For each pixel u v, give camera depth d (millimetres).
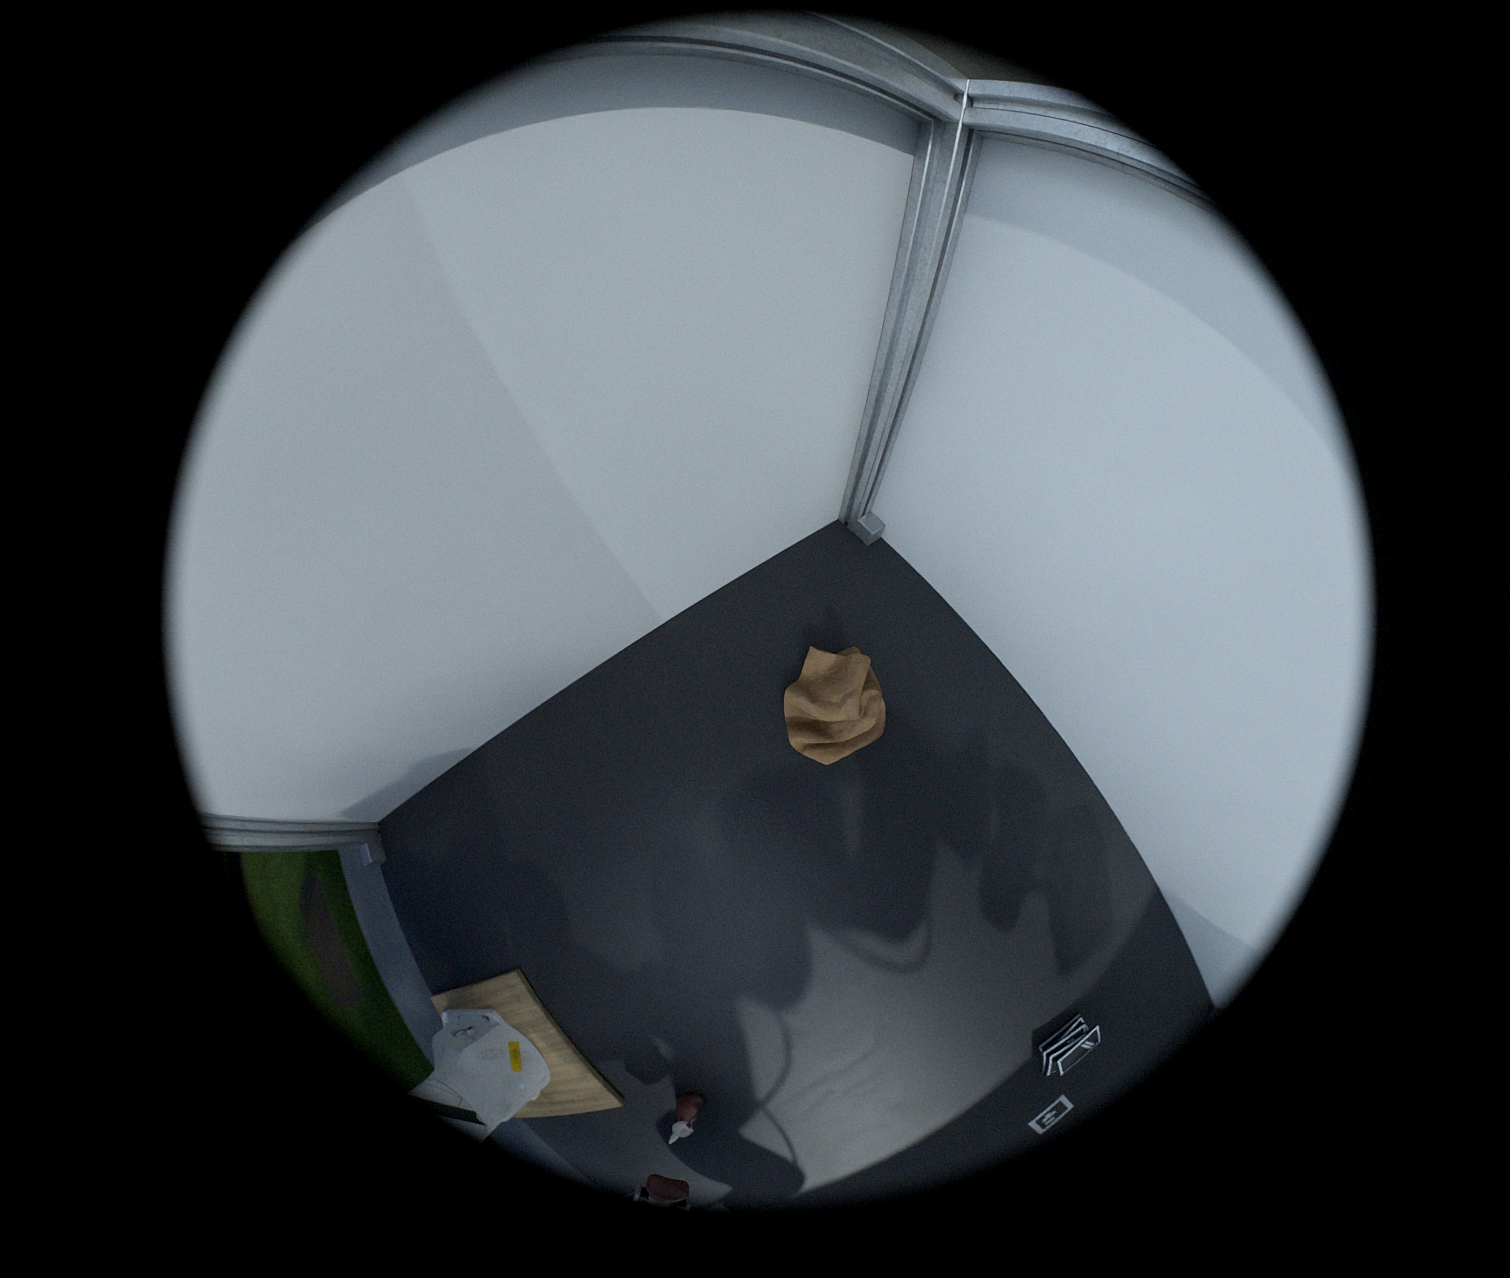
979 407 259
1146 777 241
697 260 133
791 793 363
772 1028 214
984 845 317
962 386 259
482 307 89
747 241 134
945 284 194
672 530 330
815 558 517
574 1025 192
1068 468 215
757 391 250
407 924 211
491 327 100
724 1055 191
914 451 369
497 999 183
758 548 472
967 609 446
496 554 209
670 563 372
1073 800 327
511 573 232
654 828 340
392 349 70
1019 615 361
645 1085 152
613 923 278
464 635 235
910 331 232
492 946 233
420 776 308
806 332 221
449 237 51
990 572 372
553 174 54
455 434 128
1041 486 251
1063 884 271
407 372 84
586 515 245
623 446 219
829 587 493
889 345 263
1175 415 109
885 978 244
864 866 318
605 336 145
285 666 96
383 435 95
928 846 324
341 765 181
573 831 331
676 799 358
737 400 247
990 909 274
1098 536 220
